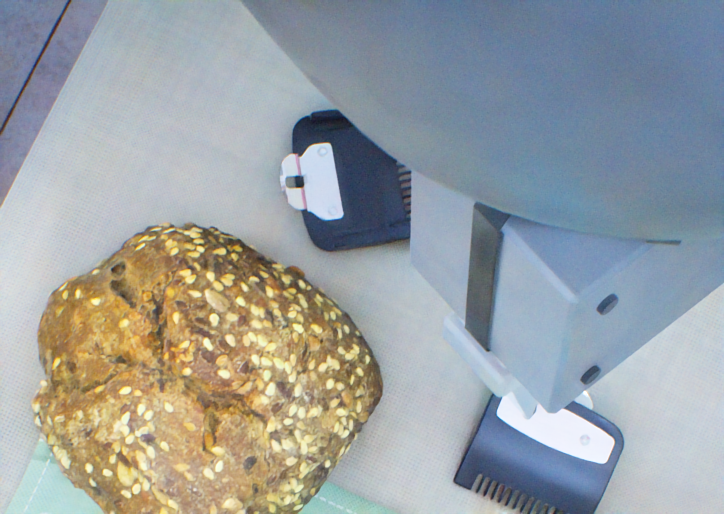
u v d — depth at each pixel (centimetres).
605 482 66.0
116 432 62.8
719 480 67.4
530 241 44.3
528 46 25.6
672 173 28.2
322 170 66.6
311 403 62.9
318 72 28.8
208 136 66.9
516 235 44.4
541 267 44.2
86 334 63.4
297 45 28.2
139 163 66.6
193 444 62.3
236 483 62.7
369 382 64.5
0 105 146.7
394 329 66.9
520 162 28.6
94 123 66.7
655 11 24.9
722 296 67.9
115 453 63.2
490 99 26.9
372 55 26.9
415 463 66.7
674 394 67.5
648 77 26.0
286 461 62.9
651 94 26.3
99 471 63.9
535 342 47.6
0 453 65.6
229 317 62.5
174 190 66.6
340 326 64.2
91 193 66.4
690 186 28.6
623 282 45.1
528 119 27.2
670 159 27.8
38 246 66.3
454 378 67.0
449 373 67.0
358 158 67.0
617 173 28.4
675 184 28.6
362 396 64.4
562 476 65.9
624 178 28.5
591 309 45.0
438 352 67.0
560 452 65.9
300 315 63.2
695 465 67.4
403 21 25.8
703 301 67.8
